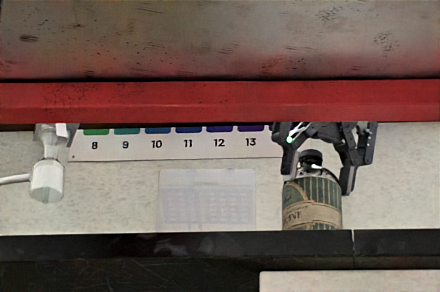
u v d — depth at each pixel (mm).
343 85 1038
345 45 1004
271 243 1299
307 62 1026
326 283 1300
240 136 2018
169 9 970
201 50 1015
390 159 1971
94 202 1974
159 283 1352
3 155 2042
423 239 1286
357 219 1914
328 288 1297
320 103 1029
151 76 1050
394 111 1034
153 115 1050
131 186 1985
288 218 1430
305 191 1434
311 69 1034
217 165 1993
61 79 1058
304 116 1044
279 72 1039
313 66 1030
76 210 1969
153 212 1954
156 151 2016
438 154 1968
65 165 2020
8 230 1959
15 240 1329
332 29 986
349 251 1285
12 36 1007
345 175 1485
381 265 1298
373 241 1289
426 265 1295
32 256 1316
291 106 1032
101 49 1018
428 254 1276
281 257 1290
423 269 1303
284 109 1036
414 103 1024
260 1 958
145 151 2018
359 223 1909
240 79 1050
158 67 1038
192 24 985
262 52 1015
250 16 974
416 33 988
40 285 1364
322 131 1469
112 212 1961
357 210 1923
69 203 1977
